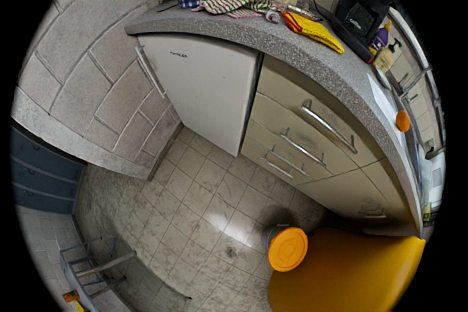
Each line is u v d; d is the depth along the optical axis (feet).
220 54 0.909
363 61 0.580
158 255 2.577
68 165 2.217
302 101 0.889
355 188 1.144
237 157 3.397
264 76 0.929
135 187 3.151
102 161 1.489
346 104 0.513
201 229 2.859
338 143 0.918
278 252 1.858
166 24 0.715
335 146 0.975
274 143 1.705
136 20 0.833
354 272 0.652
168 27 0.741
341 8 0.500
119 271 2.180
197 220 2.928
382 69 0.502
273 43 0.547
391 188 0.548
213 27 0.629
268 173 3.255
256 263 2.549
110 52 0.900
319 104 0.792
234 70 0.992
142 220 2.868
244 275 2.447
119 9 0.600
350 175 1.071
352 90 0.422
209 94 1.530
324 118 0.852
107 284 1.661
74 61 0.457
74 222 2.284
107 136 1.464
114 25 0.707
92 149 1.223
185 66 1.269
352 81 0.432
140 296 1.953
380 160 0.579
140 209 2.963
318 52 0.482
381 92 0.455
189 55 1.080
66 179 2.133
